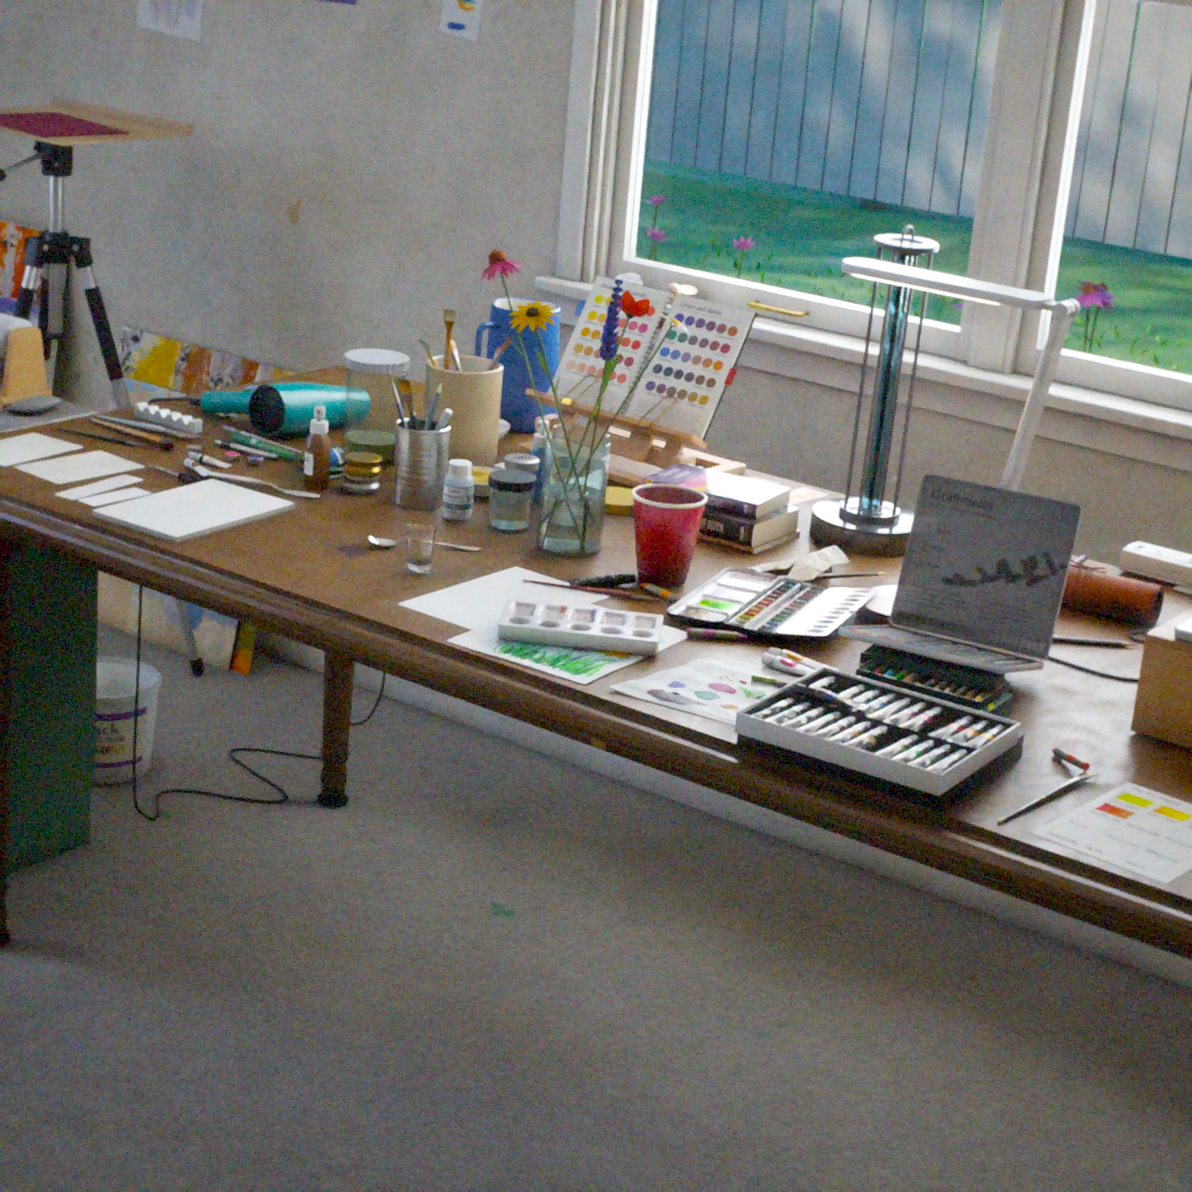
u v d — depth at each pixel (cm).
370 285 448.9
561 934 376.6
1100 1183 319.5
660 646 282.3
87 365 501.2
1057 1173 321.0
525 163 421.0
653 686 268.9
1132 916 226.8
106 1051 331.5
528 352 367.1
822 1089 337.2
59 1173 302.1
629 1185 309.9
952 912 395.6
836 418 393.7
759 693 269.6
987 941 386.3
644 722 261.7
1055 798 247.7
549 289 418.1
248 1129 315.4
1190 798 250.7
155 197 478.3
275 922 372.7
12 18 492.3
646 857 406.6
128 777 418.5
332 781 413.8
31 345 370.4
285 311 463.6
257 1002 348.0
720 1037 349.1
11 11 492.0
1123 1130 333.1
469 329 436.8
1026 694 276.9
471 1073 333.7
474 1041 342.3
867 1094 336.9
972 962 378.8
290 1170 306.9
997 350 374.8
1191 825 243.6
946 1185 316.0
